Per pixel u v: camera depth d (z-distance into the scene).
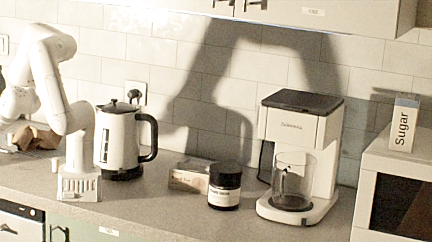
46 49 1.942
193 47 2.474
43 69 1.943
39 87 1.962
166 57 2.525
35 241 2.190
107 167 2.271
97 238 2.093
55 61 1.950
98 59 2.640
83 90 2.697
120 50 2.594
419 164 1.792
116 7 2.562
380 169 1.836
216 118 2.498
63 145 2.564
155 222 1.990
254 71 2.404
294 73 2.349
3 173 2.254
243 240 1.918
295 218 2.017
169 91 2.549
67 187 2.068
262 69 2.391
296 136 1.965
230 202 2.095
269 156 2.449
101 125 2.263
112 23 2.583
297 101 1.991
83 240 2.117
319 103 1.987
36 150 2.488
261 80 2.401
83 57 2.665
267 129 1.995
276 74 2.375
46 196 2.104
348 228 2.038
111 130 2.250
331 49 2.281
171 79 2.536
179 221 2.009
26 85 2.115
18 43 2.775
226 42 2.421
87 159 2.101
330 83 2.307
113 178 2.266
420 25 2.157
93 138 2.110
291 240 1.938
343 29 1.922
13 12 2.753
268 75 2.387
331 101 2.020
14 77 2.091
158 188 2.237
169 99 2.556
